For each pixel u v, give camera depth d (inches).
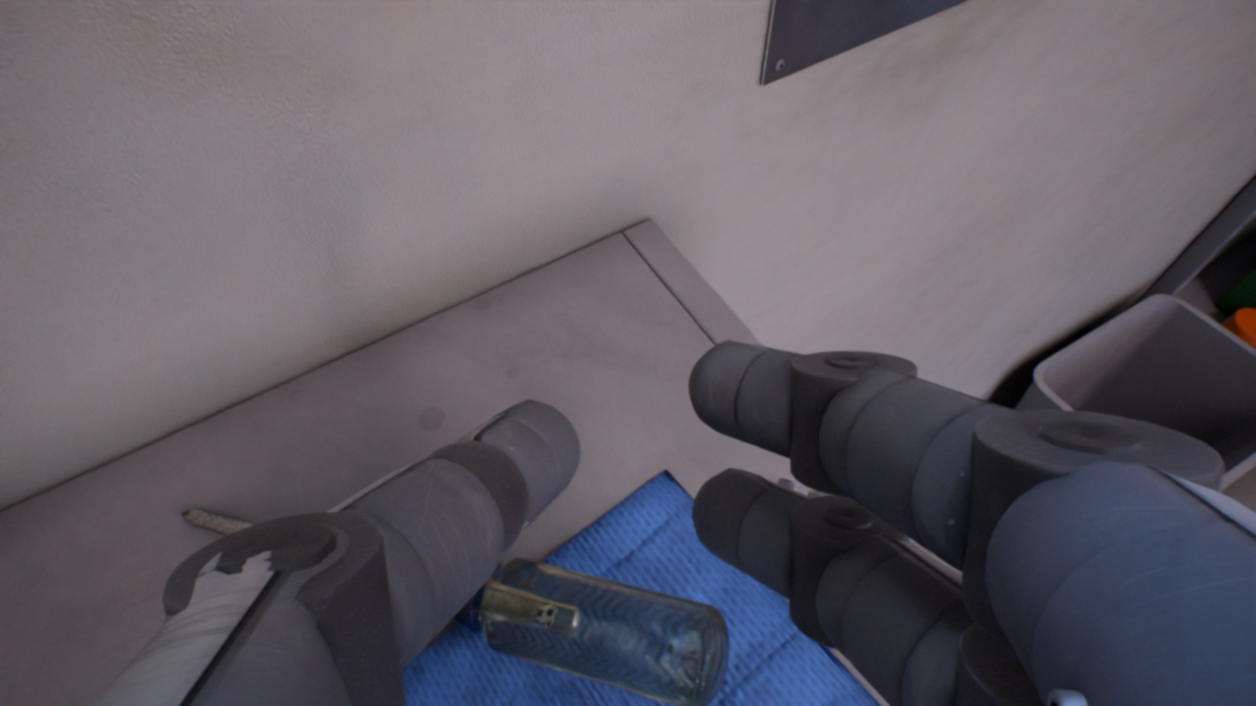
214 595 2.32
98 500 10.33
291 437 10.75
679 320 11.59
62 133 7.25
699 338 11.34
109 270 8.59
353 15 7.86
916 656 2.83
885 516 2.94
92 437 10.32
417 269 11.18
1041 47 15.97
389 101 8.84
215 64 7.51
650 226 12.94
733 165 13.37
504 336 11.64
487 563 3.44
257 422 10.96
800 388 3.49
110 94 7.22
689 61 10.89
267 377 11.23
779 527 3.91
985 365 36.46
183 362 10.17
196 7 7.04
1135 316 41.00
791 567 3.82
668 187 12.86
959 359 32.82
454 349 11.55
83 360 9.31
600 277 12.27
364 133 8.98
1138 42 18.27
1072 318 38.90
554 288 12.20
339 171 9.20
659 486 9.80
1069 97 18.57
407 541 2.96
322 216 9.57
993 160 19.02
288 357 11.15
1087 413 2.53
